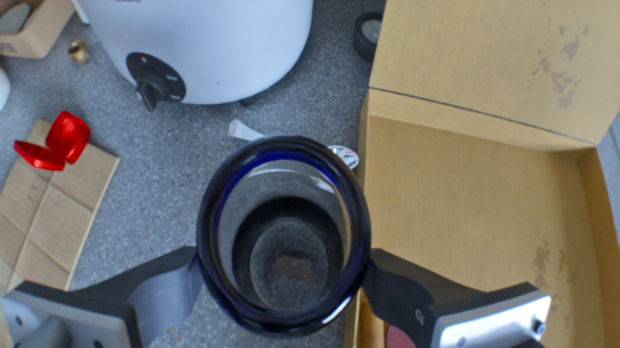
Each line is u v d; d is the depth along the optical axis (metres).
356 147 0.309
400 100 0.297
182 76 0.254
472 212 0.284
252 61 0.264
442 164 0.306
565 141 0.302
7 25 0.319
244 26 0.228
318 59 0.356
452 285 0.097
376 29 0.329
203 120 0.305
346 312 0.236
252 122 0.310
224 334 0.219
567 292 0.249
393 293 0.110
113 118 0.295
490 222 0.281
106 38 0.230
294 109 0.322
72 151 0.252
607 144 0.355
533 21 0.227
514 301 0.067
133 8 0.189
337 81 0.344
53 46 0.335
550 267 0.261
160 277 0.095
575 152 0.317
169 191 0.268
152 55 0.232
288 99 0.327
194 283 0.112
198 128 0.301
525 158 0.321
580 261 0.265
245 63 0.261
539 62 0.249
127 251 0.237
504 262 0.262
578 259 0.266
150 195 0.264
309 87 0.336
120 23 0.203
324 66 0.352
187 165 0.282
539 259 0.265
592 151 0.302
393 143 0.311
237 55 0.249
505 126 0.301
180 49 0.226
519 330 0.066
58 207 0.238
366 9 0.407
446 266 0.258
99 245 0.235
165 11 0.193
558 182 0.310
